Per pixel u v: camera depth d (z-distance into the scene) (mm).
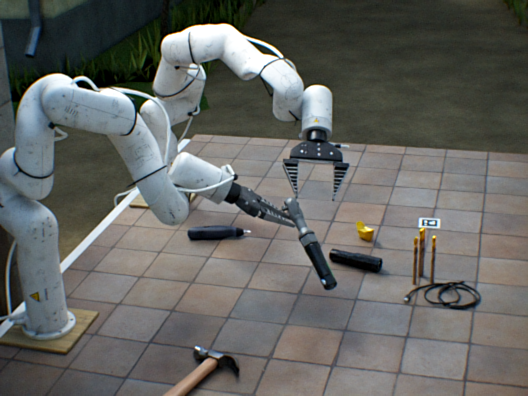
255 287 2199
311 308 2094
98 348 1972
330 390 1791
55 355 1951
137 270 2308
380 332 1983
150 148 1931
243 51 2264
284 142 3145
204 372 1835
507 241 2362
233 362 1876
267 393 1792
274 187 2775
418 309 2065
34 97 1871
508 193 2653
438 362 1861
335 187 2108
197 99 2638
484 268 2231
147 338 2003
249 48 2272
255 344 1962
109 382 1849
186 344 1974
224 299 2151
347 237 2432
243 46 2272
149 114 2576
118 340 2000
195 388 1819
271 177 2852
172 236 2485
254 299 2145
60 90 1771
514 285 2143
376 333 1980
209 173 1977
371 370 1848
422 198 2648
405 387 1786
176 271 2294
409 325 2003
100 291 2212
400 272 2235
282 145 3118
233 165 2962
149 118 2581
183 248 2414
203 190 1947
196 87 2585
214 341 1981
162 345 1974
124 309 2126
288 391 1795
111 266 2334
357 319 2039
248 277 2248
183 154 1976
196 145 3155
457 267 2243
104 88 1909
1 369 1905
